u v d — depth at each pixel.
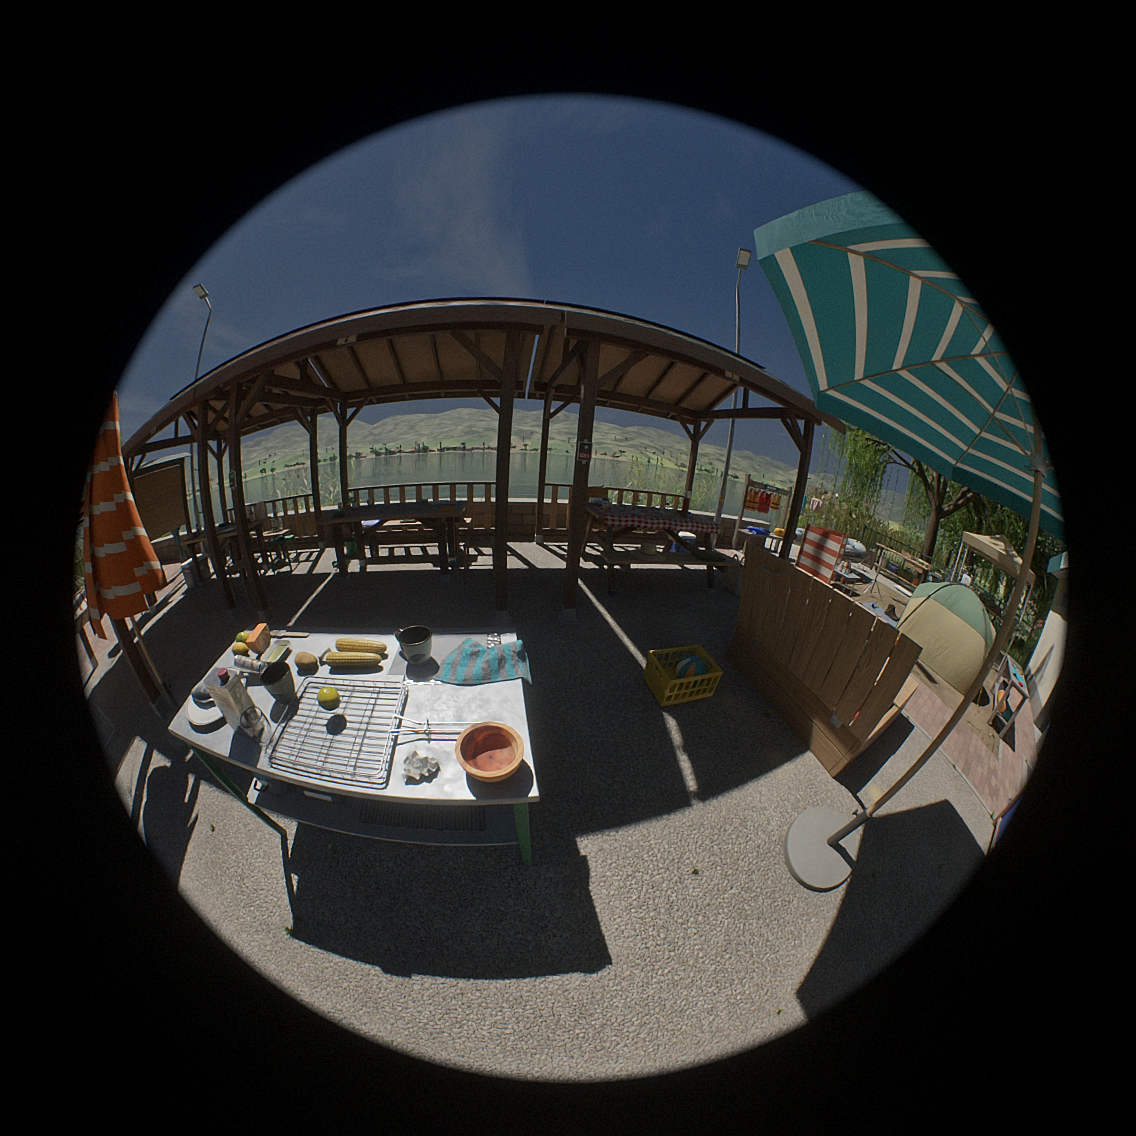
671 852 0.885
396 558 3.530
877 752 1.126
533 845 0.914
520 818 0.587
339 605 2.357
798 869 0.642
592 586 3.228
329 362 2.248
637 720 1.603
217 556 1.490
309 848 0.597
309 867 0.519
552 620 2.537
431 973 0.320
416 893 0.619
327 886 0.487
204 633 1.445
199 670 1.089
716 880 0.731
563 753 1.372
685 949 0.468
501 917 0.608
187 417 0.805
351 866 0.619
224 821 0.423
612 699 1.752
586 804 1.115
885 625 0.832
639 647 2.273
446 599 2.693
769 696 1.709
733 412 3.283
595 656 2.136
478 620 2.428
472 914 0.598
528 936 0.548
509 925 0.581
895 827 0.598
